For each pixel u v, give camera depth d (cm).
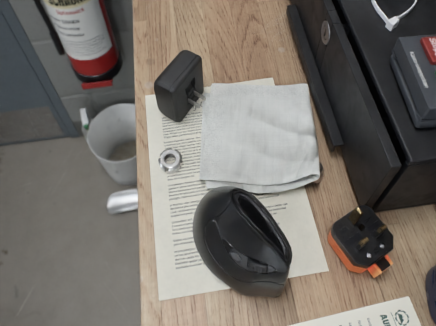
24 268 134.6
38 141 161.2
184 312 35.7
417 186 35.7
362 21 40.0
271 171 42.1
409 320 34.9
